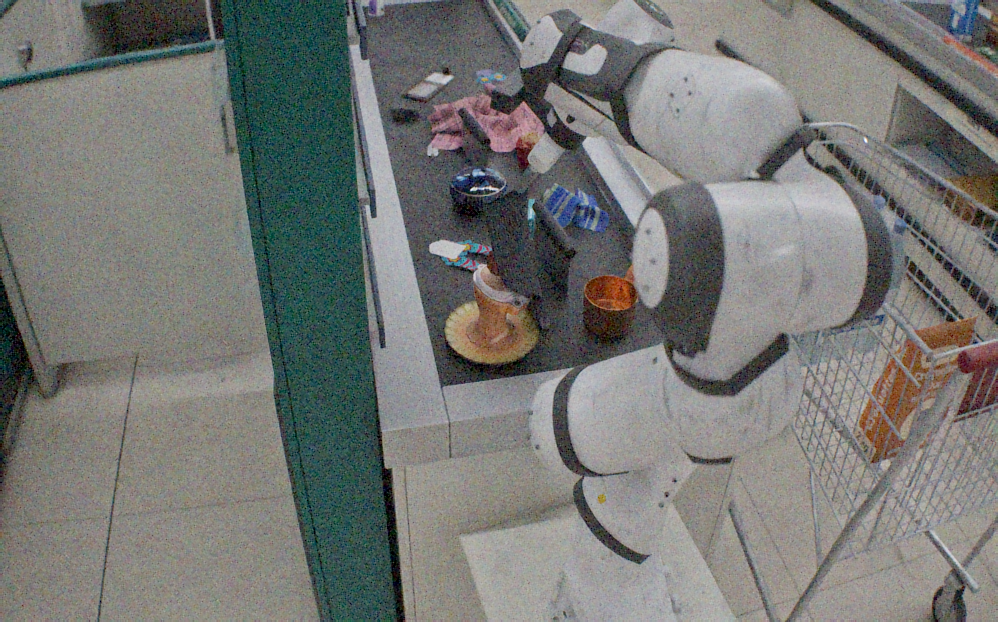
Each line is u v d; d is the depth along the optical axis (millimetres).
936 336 1426
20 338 2400
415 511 1230
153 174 2121
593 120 923
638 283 602
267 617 1880
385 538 1312
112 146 2048
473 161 1752
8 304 2330
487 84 1994
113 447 2285
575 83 793
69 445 2282
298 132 901
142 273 2279
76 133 2001
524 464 1222
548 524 1206
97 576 1934
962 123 2519
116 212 2155
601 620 986
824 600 1908
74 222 2138
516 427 1160
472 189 1577
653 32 927
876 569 1971
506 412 1142
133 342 2400
